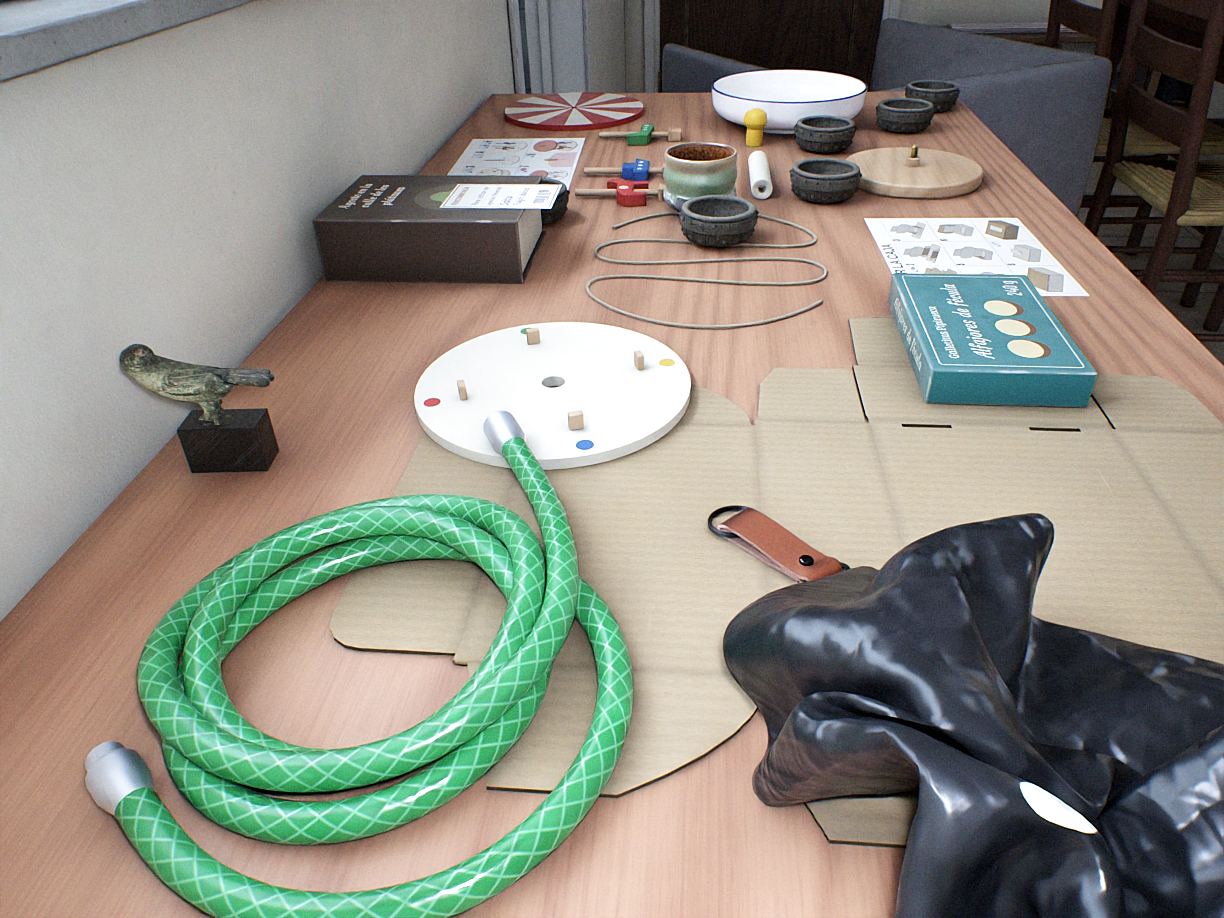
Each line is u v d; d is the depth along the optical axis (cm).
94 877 34.6
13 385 48.4
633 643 43.8
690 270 83.7
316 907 31.7
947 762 27.1
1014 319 66.4
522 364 66.5
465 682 42.3
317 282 83.4
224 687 39.9
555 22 257.2
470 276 81.9
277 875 34.5
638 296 79.0
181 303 63.9
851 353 69.1
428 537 47.6
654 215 96.0
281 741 37.9
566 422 59.5
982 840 26.1
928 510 52.0
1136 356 67.6
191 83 64.4
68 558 50.7
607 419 59.7
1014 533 39.7
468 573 48.4
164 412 62.3
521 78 171.6
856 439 58.5
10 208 47.9
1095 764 31.6
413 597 46.9
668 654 43.1
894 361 67.3
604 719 37.9
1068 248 86.0
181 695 38.3
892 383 64.5
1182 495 52.6
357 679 42.6
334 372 68.5
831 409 61.7
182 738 36.3
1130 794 30.3
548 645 39.6
